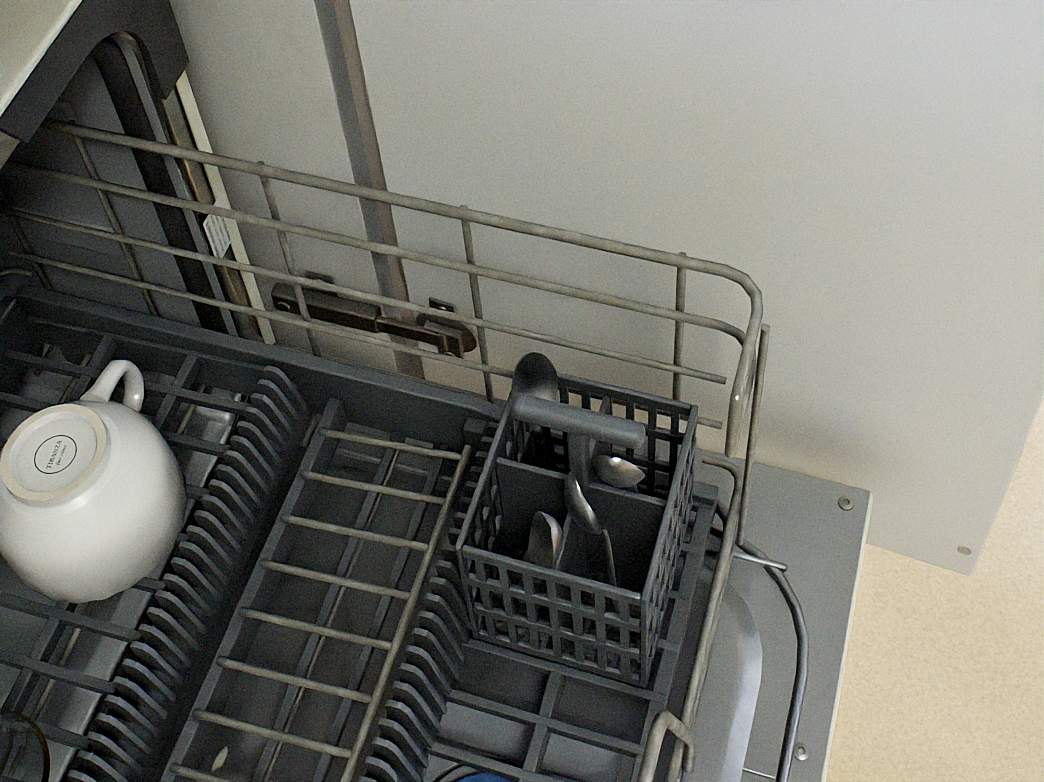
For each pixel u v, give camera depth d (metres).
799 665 0.697
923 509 0.805
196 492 0.708
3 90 0.535
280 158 0.787
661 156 0.667
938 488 0.784
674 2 0.592
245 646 0.686
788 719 0.682
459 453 0.713
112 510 0.654
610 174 0.691
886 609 0.973
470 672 0.701
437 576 0.680
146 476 0.668
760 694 0.692
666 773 0.666
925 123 0.589
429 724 0.649
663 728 0.568
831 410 0.768
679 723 0.591
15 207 0.764
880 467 0.790
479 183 0.737
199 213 0.717
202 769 0.679
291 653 0.712
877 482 0.803
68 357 0.822
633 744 0.643
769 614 0.717
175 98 0.666
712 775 0.664
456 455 0.713
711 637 0.686
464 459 0.710
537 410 0.592
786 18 0.576
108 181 0.717
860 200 0.638
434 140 0.725
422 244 0.800
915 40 0.559
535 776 0.637
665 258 0.599
